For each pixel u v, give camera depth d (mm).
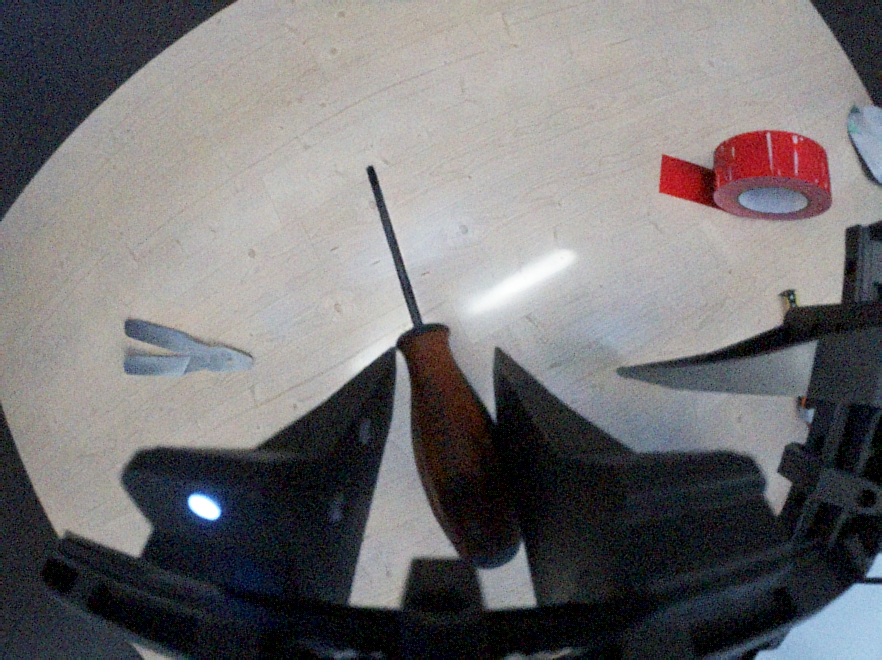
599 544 53
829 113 294
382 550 311
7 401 313
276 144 302
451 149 301
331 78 300
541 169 301
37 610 220
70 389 311
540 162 301
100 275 307
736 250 301
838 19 262
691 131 298
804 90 294
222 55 300
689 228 301
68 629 245
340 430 79
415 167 302
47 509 317
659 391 305
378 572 312
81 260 307
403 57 299
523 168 301
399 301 305
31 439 314
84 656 239
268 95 301
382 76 300
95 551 54
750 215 291
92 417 311
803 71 293
